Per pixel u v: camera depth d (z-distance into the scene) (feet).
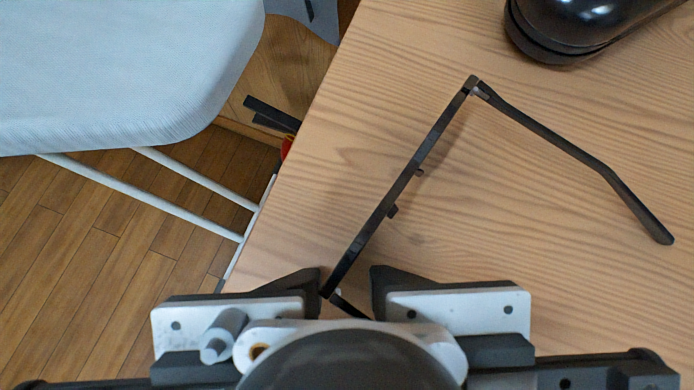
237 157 3.636
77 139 0.593
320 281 0.555
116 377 3.036
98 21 0.619
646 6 0.600
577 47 0.648
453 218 0.641
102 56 0.600
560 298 0.608
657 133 0.705
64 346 3.090
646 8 0.604
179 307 0.321
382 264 0.614
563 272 0.621
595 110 0.715
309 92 2.427
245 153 3.651
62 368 3.041
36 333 3.111
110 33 0.613
